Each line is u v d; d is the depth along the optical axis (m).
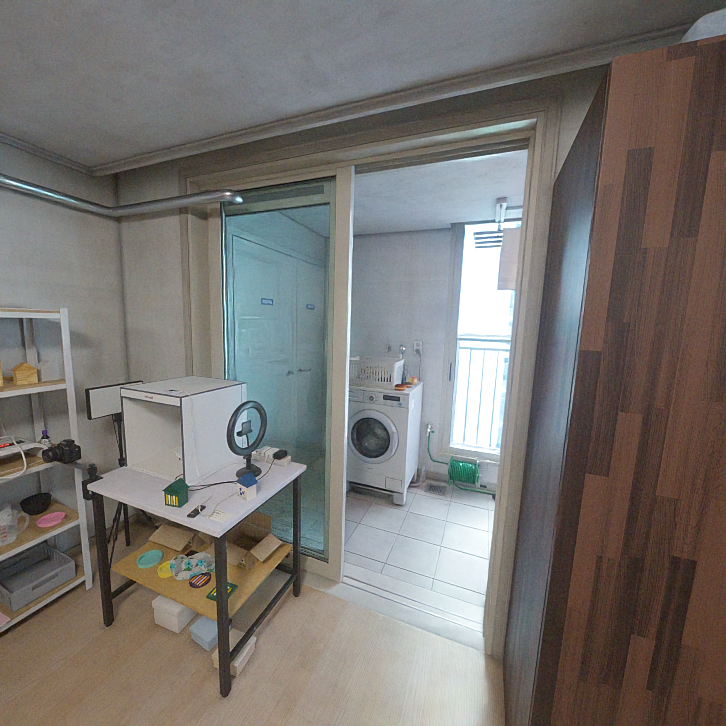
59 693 1.213
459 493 2.806
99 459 2.012
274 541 1.569
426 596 1.718
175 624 1.466
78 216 1.810
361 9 0.851
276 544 1.558
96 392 1.720
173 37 0.954
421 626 1.544
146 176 1.875
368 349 3.151
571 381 0.698
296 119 1.316
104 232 1.939
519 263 1.270
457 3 0.826
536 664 0.790
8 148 1.525
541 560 0.833
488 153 1.350
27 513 1.601
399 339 3.022
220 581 1.152
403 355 3.025
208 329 1.964
